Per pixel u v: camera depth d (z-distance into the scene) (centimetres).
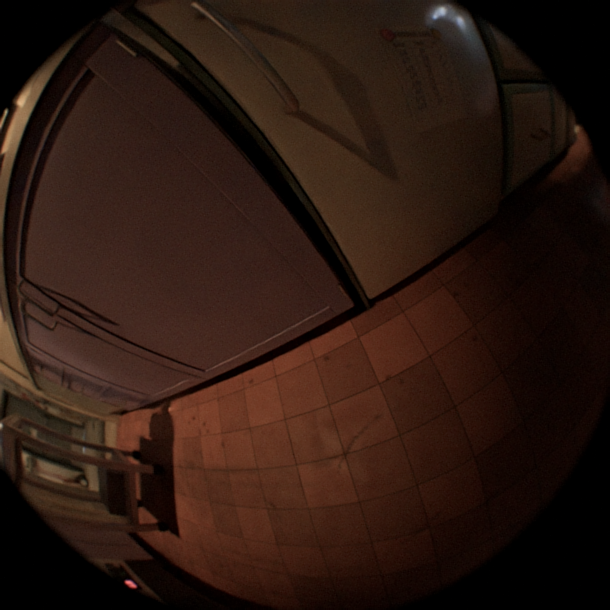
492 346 32.7
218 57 11.3
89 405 89.3
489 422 24.5
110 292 31.3
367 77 15.4
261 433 56.0
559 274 22.3
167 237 27.7
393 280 48.8
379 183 28.6
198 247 30.6
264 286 40.5
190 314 41.5
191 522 42.4
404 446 34.2
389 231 36.6
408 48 10.4
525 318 28.4
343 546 22.4
